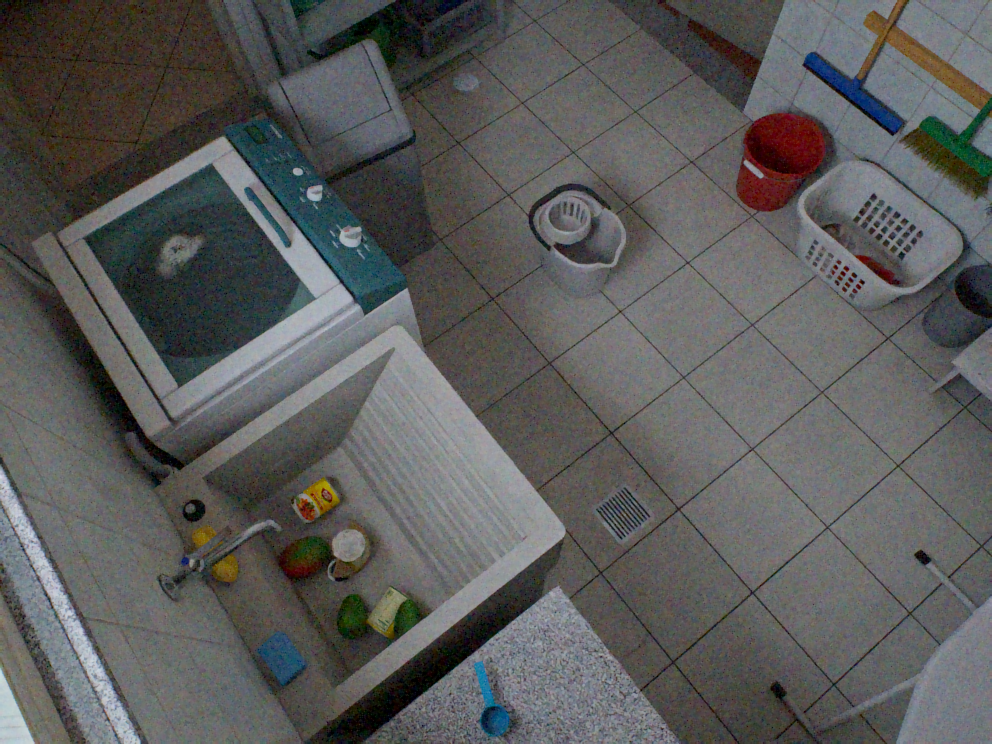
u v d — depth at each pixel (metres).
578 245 2.851
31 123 3.101
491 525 1.658
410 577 1.828
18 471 1.035
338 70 2.146
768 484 2.464
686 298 2.747
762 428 2.540
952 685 1.411
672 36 3.251
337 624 1.740
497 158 3.032
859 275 2.538
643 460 2.513
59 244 1.794
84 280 1.751
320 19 2.685
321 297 1.701
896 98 2.449
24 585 0.883
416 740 1.410
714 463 2.499
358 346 1.855
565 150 3.034
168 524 1.551
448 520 1.748
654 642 2.287
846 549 2.372
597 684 1.435
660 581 2.356
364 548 1.736
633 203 2.920
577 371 2.650
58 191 2.962
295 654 1.447
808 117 2.801
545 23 3.313
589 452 2.531
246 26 2.835
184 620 1.257
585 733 1.403
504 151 3.045
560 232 2.563
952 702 1.399
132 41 3.371
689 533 2.412
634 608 2.328
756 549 2.383
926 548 2.364
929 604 2.298
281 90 2.111
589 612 2.328
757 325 2.693
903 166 2.582
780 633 2.282
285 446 1.771
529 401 2.613
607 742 1.396
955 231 2.513
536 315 2.744
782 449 2.509
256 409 1.774
